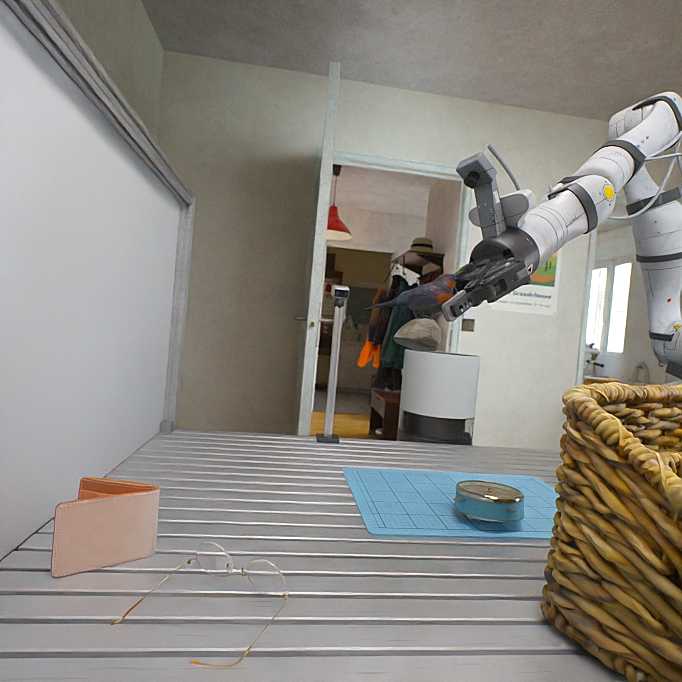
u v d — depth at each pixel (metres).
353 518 0.686
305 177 2.560
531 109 2.717
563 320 2.783
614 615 0.398
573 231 0.589
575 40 2.083
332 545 0.594
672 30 1.967
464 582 0.531
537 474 1.015
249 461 0.929
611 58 2.187
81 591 0.453
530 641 0.434
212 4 2.056
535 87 2.486
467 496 0.689
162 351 1.060
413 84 2.562
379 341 4.020
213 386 2.530
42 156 0.506
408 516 0.705
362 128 2.592
